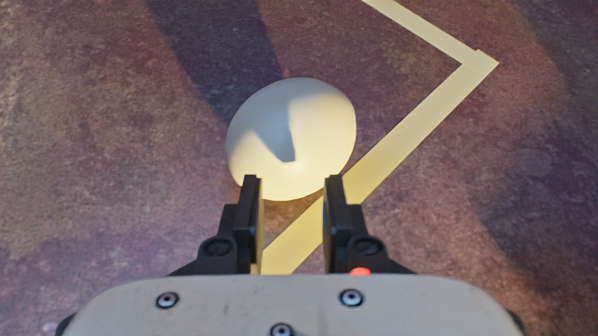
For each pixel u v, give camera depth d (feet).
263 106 0.711
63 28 1.016
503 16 1.207
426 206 0.873
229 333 0.292
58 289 0.720
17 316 0.693
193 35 1.048
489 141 0.975
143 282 0.336
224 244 0.456
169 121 0.914
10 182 0.808
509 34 1.171
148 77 0.968
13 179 0.811
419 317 0.308
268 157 0.693
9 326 0.685
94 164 0.844
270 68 1.020
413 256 0.815
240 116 0.728
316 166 0.715
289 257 0.789
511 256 0.836
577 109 1.054
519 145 0.978
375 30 1.125
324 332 0.293
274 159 0.693
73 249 0.756
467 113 1.011
